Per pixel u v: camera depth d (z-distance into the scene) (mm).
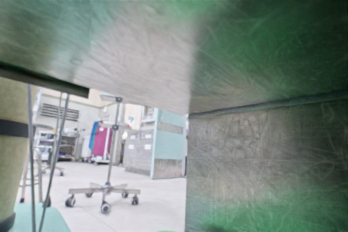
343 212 201
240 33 128
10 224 412
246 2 102
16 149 420
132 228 905
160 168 2880
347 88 207
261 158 273
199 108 329
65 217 997
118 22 124
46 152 5248
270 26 119
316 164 226
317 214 216
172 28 127
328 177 216
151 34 135
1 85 410
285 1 100
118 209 1194
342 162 210
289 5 103
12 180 415
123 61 177
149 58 168
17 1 112
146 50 156
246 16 112
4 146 397
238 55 155
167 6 109
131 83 231
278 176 253
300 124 247
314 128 235
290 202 237
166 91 252
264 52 148
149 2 106
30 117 347
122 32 134
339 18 110
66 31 137
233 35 130
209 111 350
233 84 215
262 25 119
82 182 2121
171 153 3103
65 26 132
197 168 352
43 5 114
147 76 208
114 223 955
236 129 311
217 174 319
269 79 196
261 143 278
